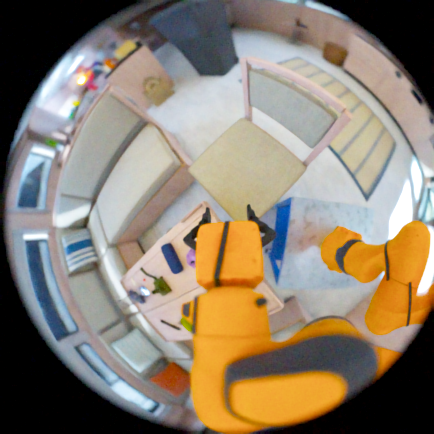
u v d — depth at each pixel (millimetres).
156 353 648
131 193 775
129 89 925
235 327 86
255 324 91
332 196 886
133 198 769
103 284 898
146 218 1026
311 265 423
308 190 937
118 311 833
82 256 741
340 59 580
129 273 672
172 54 1505
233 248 174
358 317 581
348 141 834
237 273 137
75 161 510
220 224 214
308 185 938
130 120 664
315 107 262
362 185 803
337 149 868
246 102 482
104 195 878
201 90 1201
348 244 287
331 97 193
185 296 572
